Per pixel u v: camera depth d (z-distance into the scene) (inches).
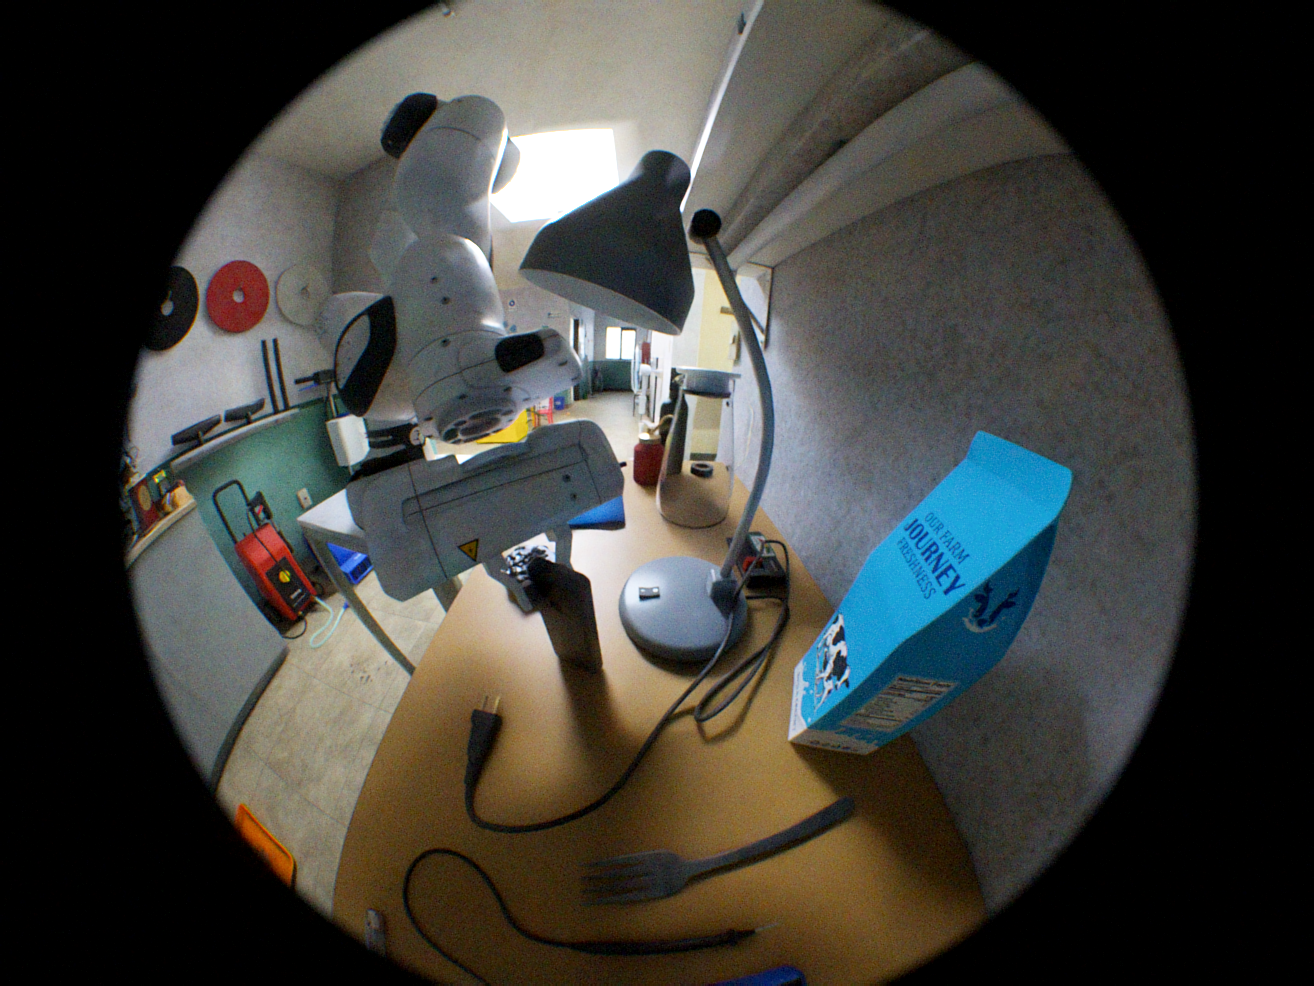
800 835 3.88
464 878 2.17
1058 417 2.76
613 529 17.76
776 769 5.94
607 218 4.01
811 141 3.68
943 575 3.68
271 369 24.14
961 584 3.18
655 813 4.90
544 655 9.42
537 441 7.37
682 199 5.05
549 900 2.32
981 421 5.23
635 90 22.06
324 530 11.55
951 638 3.33
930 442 7.32
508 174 8.64
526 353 5.64
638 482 24.02
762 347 20.60
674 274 4.95
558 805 4.79
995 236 2.82
